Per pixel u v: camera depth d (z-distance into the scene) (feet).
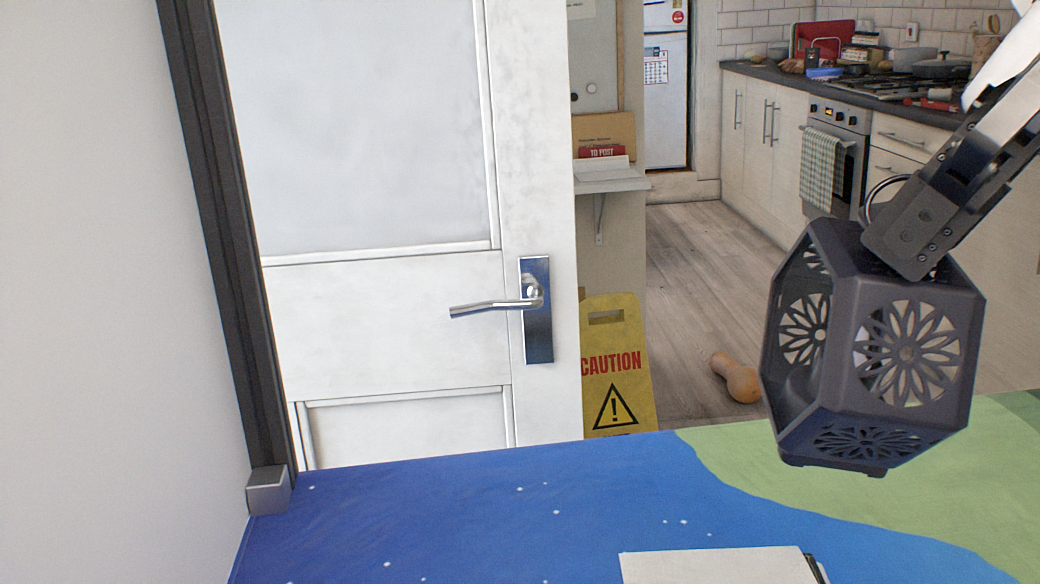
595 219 7.763
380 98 3.359
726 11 16.759
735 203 17.042
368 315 3.623
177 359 2.196
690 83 17.778
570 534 2.554
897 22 13.621
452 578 2.393
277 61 3.285
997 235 8.270
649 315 11.931
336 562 2.495
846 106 11.279
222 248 2.560
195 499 2.232
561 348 3.732
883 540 2.436
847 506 2.603
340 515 2.726
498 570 2.414
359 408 3.821
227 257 2.597
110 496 1.710
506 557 2.468
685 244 15.114
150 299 2.042
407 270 3.561
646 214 17.301
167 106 2.314
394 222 7.673
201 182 2.480
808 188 12.204
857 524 2.514
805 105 12.905
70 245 1.638
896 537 2.445
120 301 1.857
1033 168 7.649
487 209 7.682
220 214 2.549
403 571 2.436
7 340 1.375
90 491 1.622
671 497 2.707
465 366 3.736
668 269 13.830
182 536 2.106
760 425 3.112
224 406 2.585
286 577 2.443
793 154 13.565
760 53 17.082
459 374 3.748
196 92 2.418
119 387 1.807
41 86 1.581
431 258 3.548
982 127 0.946
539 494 2.770
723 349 10.662
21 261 1.445
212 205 2.508
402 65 3.319
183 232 2.348
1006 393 3.228
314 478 2.951
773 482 2.752
